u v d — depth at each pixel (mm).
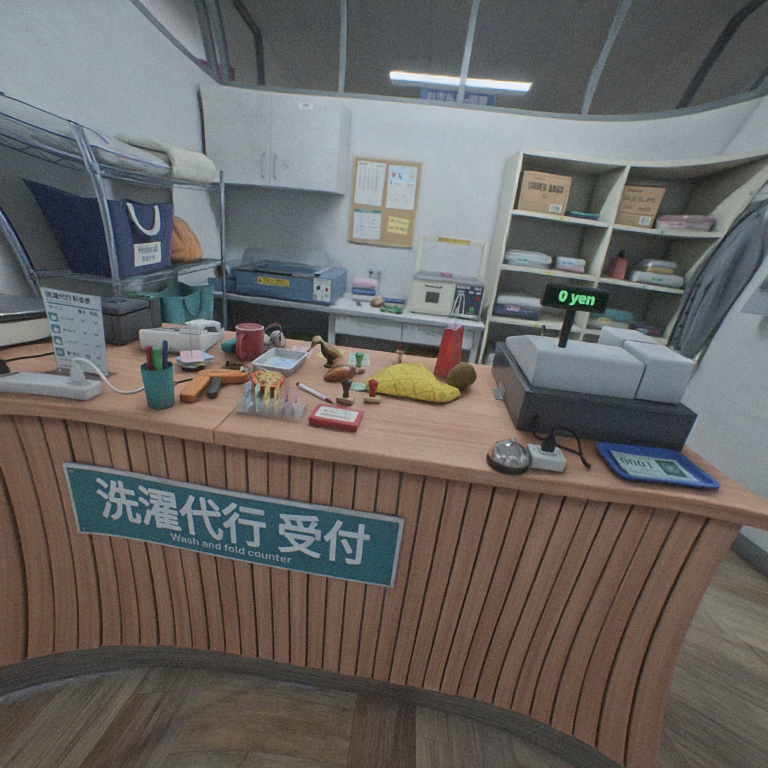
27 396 854
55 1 1700
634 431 920
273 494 904
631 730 1049
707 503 757
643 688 1000
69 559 1056
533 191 2251
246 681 1169
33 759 1114
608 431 926
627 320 2480
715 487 777
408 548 922
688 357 2215
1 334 1052
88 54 1753
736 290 2073
